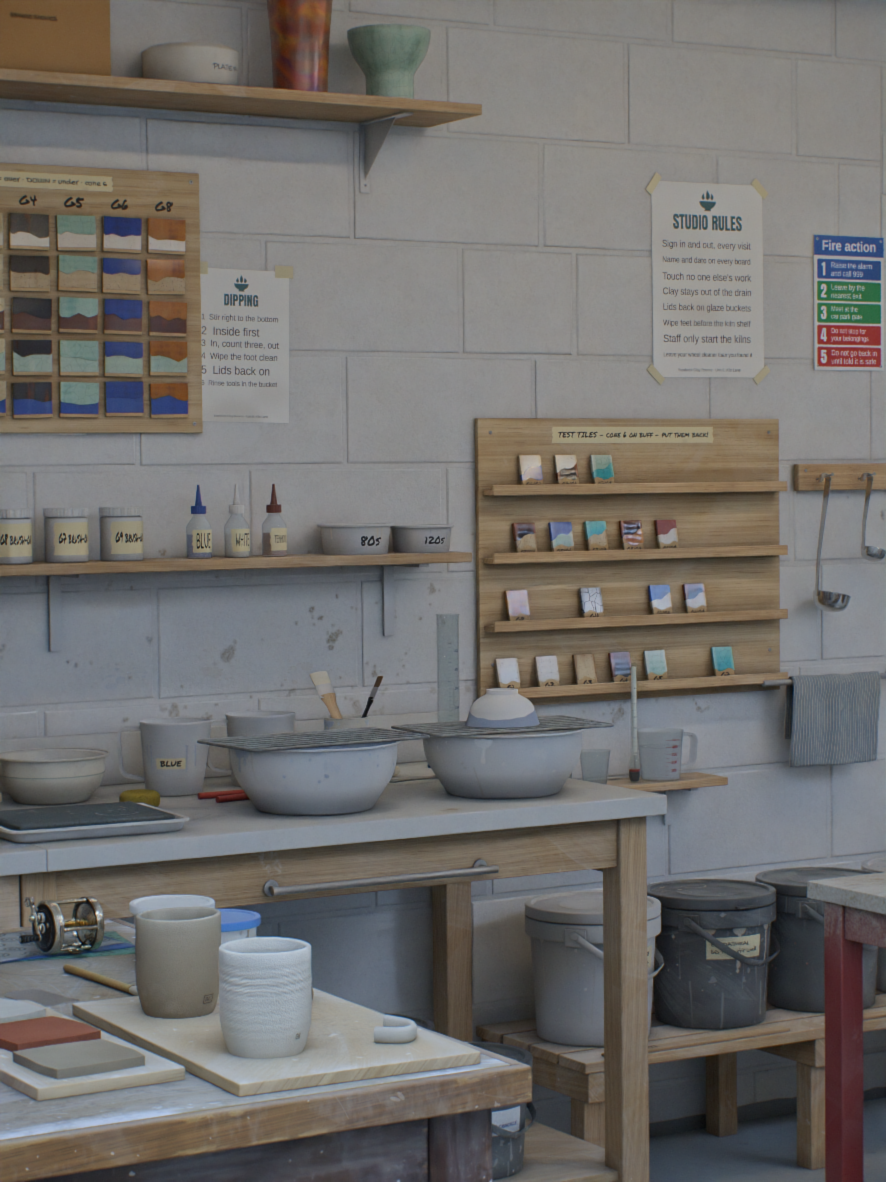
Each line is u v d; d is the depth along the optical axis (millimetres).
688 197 5570
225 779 4986
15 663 4826
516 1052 4778
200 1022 2470
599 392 5472
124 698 4942
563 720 4795
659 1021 5378
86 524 4758
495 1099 2309
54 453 4852
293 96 4846
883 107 5839
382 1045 2361
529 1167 4740
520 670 5374
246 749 4354
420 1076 2290
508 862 4560
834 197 5780
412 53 4991
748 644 5674
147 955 2485
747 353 5665
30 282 4795
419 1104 2269
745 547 5608
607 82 5456
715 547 5568
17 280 4782
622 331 5497
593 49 5435
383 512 5216
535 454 5375
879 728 5894
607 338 5478
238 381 5038
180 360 4954
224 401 5025
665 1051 5101
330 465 5154
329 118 5088
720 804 5671
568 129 5410
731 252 5633
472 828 4467
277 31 4917
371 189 5176
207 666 5028
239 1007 2307
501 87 5323
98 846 4112
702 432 5590
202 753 4754
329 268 5134
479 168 5303
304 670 5137
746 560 5663
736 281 5643
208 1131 2165
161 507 4967
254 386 5056
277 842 4275
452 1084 2286
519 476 5357
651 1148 5512
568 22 5402
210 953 2493
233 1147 2178
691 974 5288
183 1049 2354
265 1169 2219
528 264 5371
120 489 4922
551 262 5399
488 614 5330
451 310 5281
